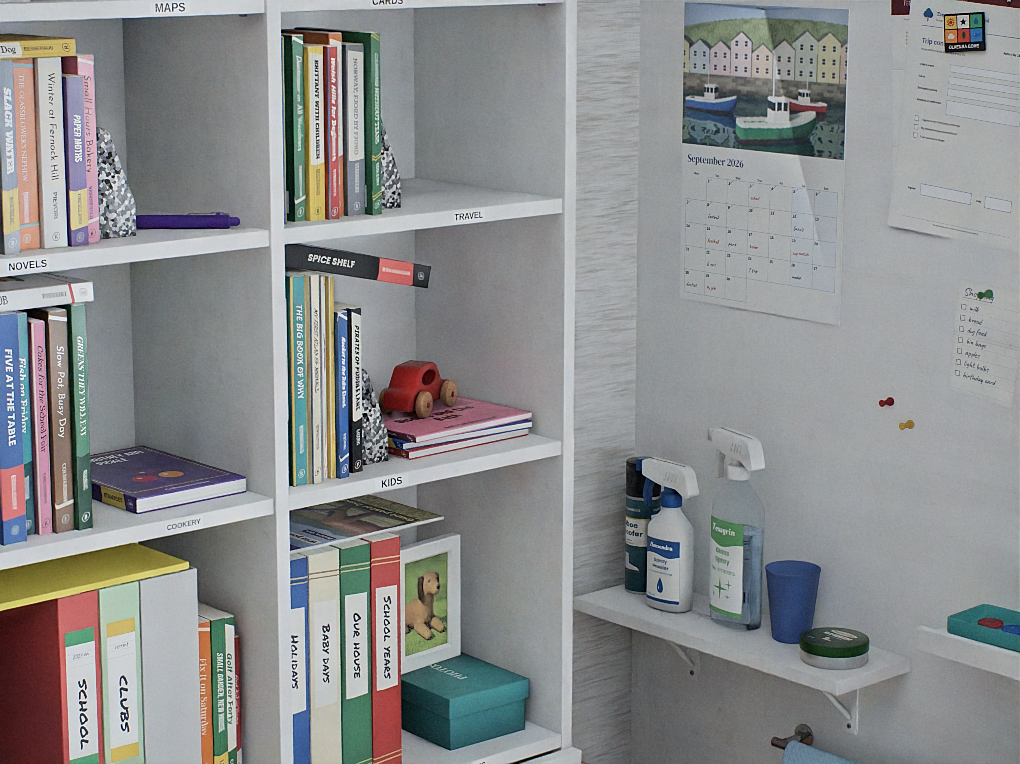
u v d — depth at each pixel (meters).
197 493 2.609
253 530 2.669
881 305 3.064
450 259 3.033
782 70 3.138
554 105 2.845
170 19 2.662
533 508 2.972
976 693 3.028
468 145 2.976
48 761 2.549
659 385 3.398
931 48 2.947
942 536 3.037
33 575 2.547
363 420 2.771
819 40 3.082
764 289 3.213
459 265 3.020
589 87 3.286
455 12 2.962
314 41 2.653
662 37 3.303
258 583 2.675
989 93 2.889
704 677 3.406
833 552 3.184
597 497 3.419
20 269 2.370
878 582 3.130
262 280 2.591
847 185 3.081
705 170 3.269
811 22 3.089
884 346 3.069
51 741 2.538
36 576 2.543
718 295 3.281
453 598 3.056
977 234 2.930
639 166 3.371
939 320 2.995
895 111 3.004
